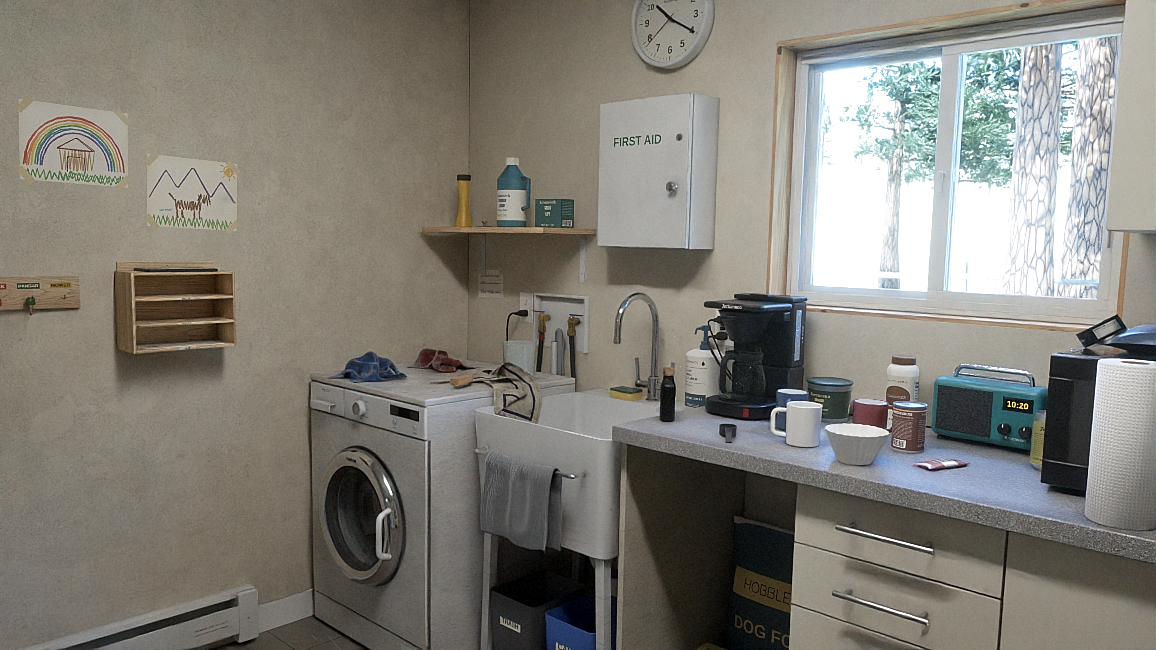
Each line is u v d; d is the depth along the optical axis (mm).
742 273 2652
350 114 3092
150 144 2613
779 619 2456
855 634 1843
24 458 2446
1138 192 1668
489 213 3435
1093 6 2041
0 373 2384
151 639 2685
